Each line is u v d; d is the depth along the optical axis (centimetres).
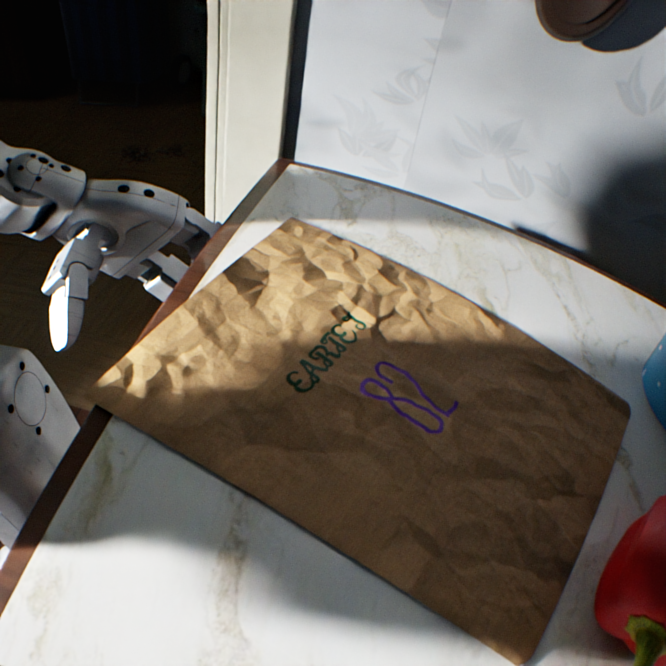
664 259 47.3
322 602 29.5
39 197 34.9
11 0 149.7
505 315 37.4
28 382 43.5
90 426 32.7
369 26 39.0
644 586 24.7
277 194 41.1
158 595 29.3
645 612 25.2
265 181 42.0
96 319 134.1
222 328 35.2
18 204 34.3
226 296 36.3
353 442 32.6
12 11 152.3
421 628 29.3
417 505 31.5
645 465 33.7
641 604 25.0
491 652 29.0
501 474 32.4
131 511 30.8
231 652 28.5
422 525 31.1
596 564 30.9
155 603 29.2
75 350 130.5
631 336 38.1
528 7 34.6
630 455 33.8
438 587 29.8
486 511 31.6
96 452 31.9
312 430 32.8
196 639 28.6
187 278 37.1
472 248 40.0
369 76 43.2
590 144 41.0
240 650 28.5
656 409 34.8
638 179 41.7
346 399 33.7
